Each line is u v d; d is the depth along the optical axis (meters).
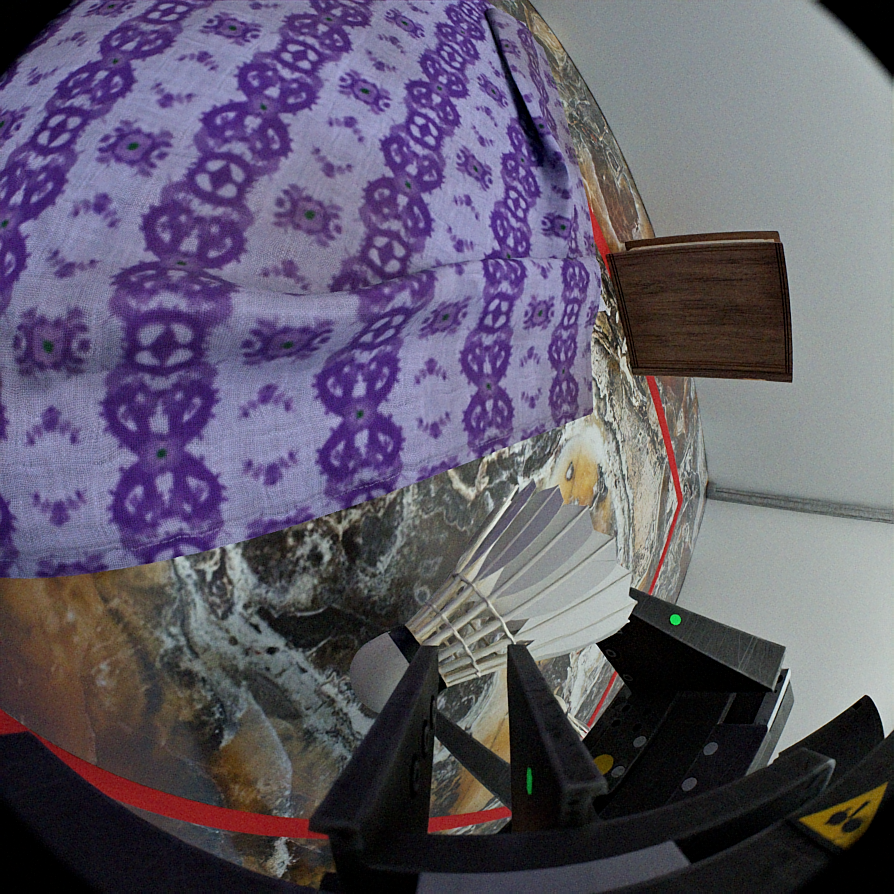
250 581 0.142
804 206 0.269
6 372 0.069
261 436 0.142
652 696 0.136
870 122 0.110
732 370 0.302
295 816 0.151
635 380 0.385
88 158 0.075
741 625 0.570
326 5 0.118
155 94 0.084
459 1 0.177
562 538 0.118
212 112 0.104
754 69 0.178
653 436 0.439
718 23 0.154
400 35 0.154
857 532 0.497
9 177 0.050
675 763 0.098
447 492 0.213
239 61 0.103
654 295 0.317
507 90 0.220
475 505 0.229
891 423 0.353
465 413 0.215
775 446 0.569
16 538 0.075
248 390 0.134
